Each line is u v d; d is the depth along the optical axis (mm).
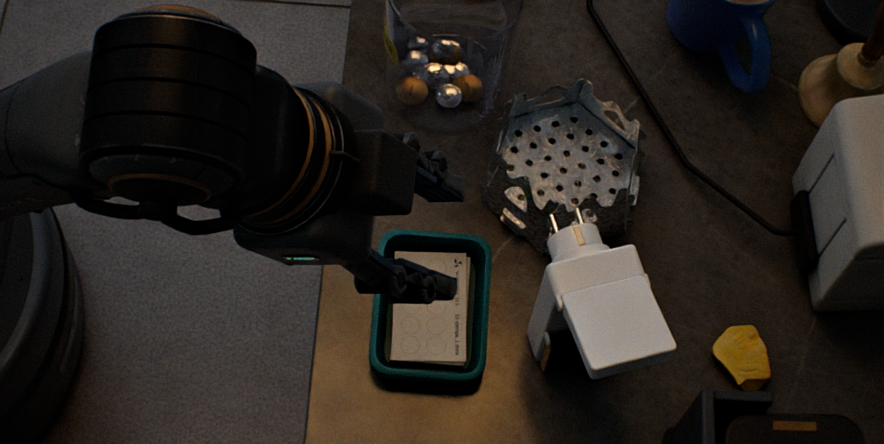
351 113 628
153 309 1986
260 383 1948
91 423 1909
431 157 733
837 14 1140
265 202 595
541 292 944
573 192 1061
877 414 1015
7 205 625
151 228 2040
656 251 1062
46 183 575
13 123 573
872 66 1071
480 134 1097
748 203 1084
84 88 559
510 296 1040
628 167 1073
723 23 1070
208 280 2010
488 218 1066
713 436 872
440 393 1005
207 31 528
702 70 1134
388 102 1105
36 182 577
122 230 2036
